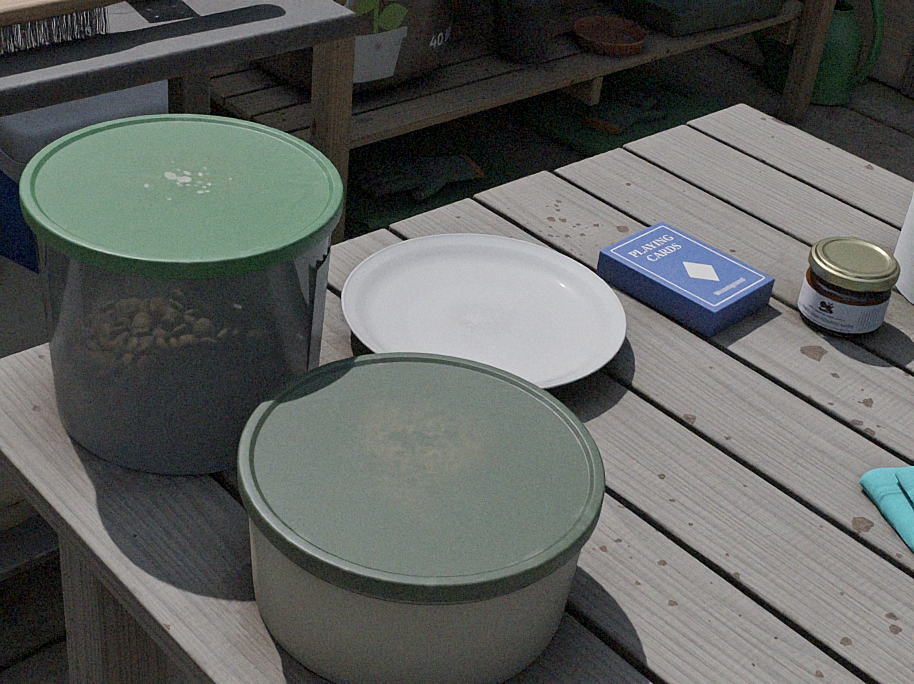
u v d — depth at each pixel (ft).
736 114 3.699
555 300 2.762
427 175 7.918
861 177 3.444
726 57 10.526
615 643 2.037
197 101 4.210
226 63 3.218
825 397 2.616
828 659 2.043
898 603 2.159
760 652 2.041
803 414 2.562
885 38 10.197
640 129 9.040
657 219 3.153
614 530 2.237
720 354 2.705
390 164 8.031
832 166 3.482
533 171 8.589
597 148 8.743
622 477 2.353
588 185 3.262
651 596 2.117
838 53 9.683
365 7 6.931
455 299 2.742
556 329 2.685
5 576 4.612
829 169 3.466
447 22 7.455
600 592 2.113
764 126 3.650
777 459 2.439
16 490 4.598
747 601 2.129
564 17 8.665
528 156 8.757
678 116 9.275
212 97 7.266
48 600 5.181
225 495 2.216
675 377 2.623
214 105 7.536
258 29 3.267
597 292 2.748
